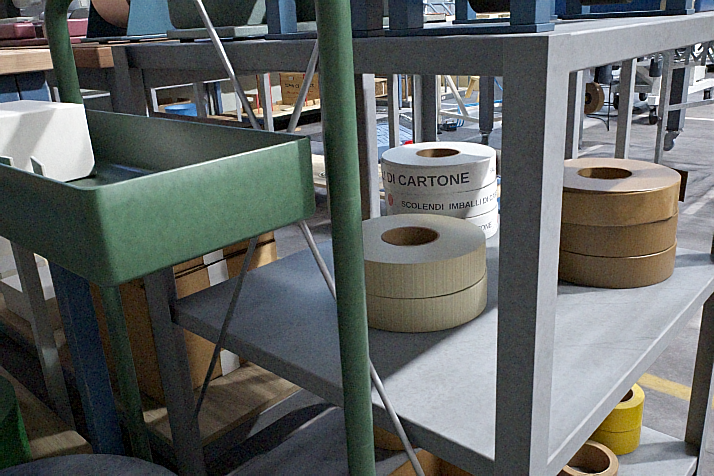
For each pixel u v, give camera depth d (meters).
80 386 1.024
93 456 0.731
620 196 0.878
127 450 1.457
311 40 0.601
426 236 0.928
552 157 0.465
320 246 1.168
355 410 0.517
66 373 1.506
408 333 0.832
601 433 1.124
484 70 0.483
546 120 0.447
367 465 0.537
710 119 4.954
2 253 2.081
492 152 1.157
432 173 1.087
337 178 0.453
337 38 0.420
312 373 0.752
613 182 0.921
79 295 0.968
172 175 0.370
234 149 0.516
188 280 1.284
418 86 1.322
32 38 1.206
